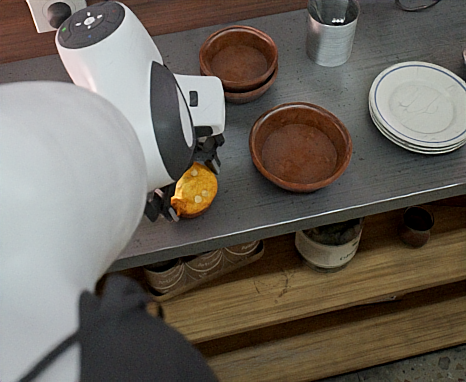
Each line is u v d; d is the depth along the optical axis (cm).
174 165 55.3
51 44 104.1
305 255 114.1
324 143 90.5
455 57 101.2
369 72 99.9
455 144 86.9
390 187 85.8
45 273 22.5
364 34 105.7
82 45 57.1
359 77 99.3
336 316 148.7
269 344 145.1
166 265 108.4
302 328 147.2
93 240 25.8
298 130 92.2
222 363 142.8
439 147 86.6
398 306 149.6
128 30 58.3
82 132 28.0
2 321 20.6
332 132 90.3
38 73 103.1
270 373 140.9
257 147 88.4
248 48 100.4
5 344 19.5
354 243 110.1
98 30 57.6
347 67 100.9
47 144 25.0
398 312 148.7
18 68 104.1
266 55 98.4
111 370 18.5
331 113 90.1
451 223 122.5
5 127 24.3
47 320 20.5
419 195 85.4
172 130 55.1
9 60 104.7
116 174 29.2
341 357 142.5
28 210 22.9
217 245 83.4
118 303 20.7
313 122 92.2
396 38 104.7
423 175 86.8
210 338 111.2
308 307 112.8
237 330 111.2
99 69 56.5
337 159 88.3
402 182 86.2
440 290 151.7
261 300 114.0
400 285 114.7
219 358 143.6
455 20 106.9
